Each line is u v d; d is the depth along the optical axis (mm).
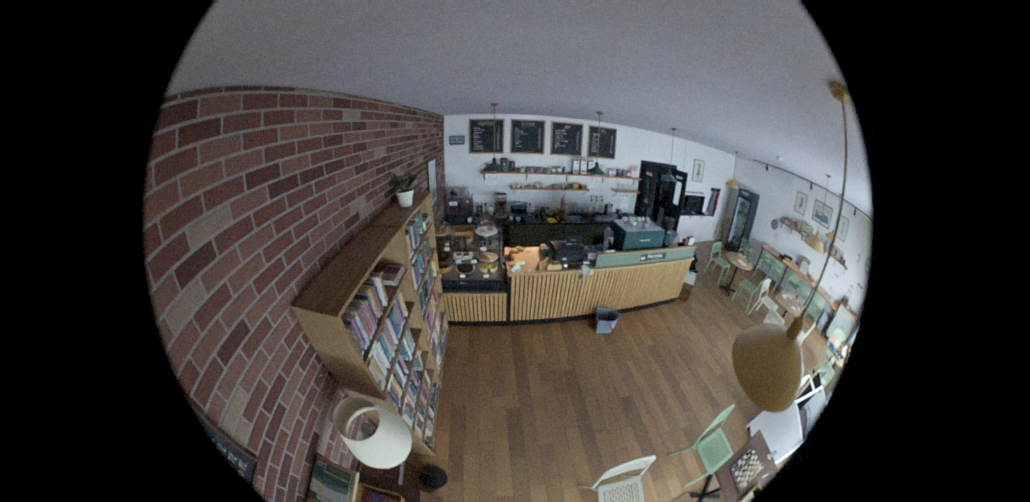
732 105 705
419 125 2762
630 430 1584
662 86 881
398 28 452
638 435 1495
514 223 4506
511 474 1290
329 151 1029
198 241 219
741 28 172
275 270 624
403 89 1344
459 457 1439
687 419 1448
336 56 513
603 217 4855
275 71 391
